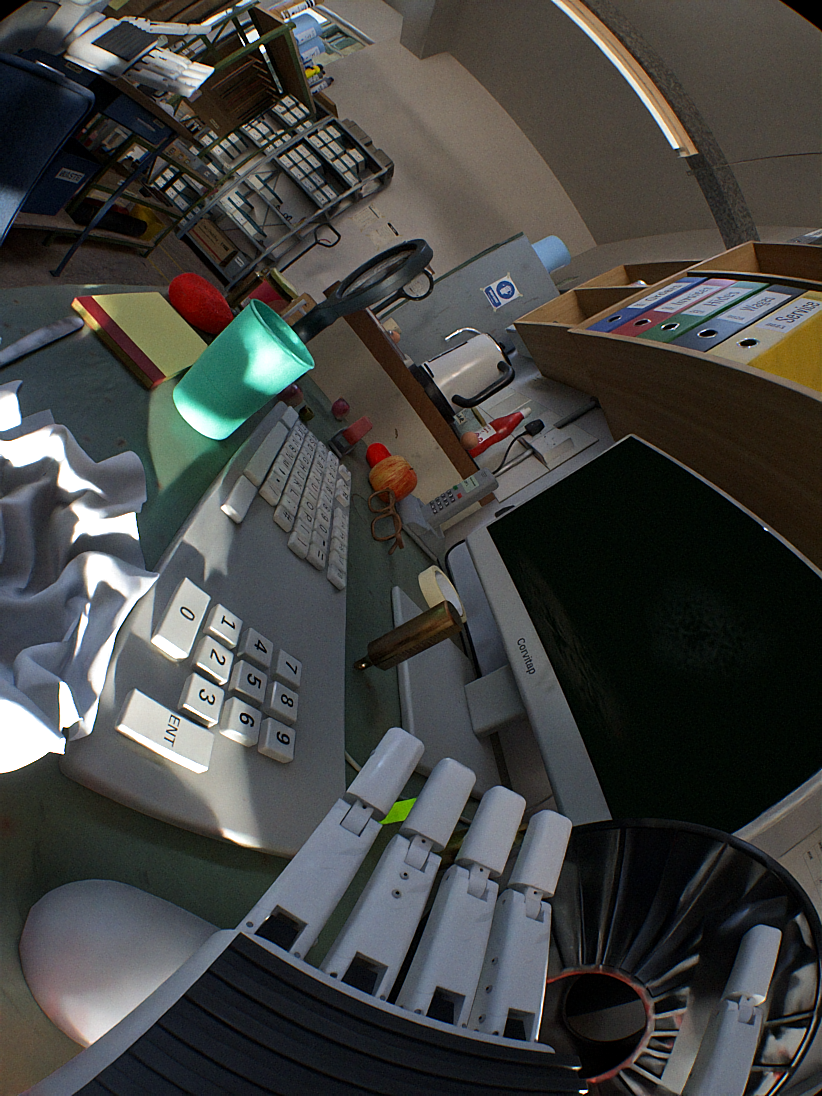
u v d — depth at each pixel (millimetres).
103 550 138
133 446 192
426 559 671
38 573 107
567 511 468
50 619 93
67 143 450
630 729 252
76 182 595
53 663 85
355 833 87
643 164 1573
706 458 447
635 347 455
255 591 213
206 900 94
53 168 428
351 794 96
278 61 763
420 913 67
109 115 347
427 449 815
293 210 2815
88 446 158
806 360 263
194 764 115
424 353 1691
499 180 2716
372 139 2370
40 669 74
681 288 492
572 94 1343
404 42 1416
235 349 227
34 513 105
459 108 2125
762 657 207
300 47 652
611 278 1043
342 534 353
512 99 1866
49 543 114
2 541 85
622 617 324
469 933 63
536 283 1494
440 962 54
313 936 52
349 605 338
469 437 855
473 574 795
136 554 148
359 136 2104
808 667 173
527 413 976
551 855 90
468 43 1289
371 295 281
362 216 2945
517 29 848
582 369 914
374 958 51
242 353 228
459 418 1061
